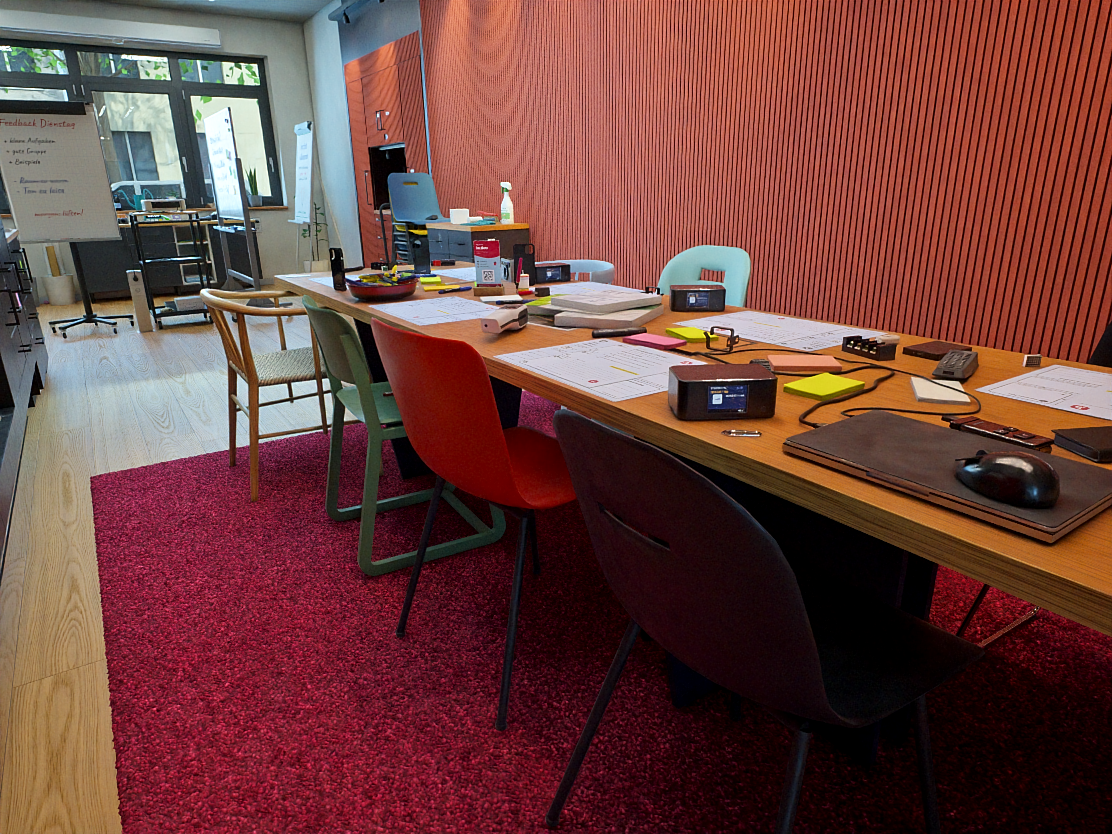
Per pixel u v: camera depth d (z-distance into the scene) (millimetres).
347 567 2106
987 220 2375
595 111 3959
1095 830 1211
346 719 1497
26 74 7119
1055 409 1091
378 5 6090
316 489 2662
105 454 3106
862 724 813
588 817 1255
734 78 3126
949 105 2405
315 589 1988
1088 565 652
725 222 3328
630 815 1262
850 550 1278
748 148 3136
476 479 1396
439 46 5325
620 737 1441
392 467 2859
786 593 711
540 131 4440
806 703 790
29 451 3161
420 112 5808
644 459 743
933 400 1133
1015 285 2348
